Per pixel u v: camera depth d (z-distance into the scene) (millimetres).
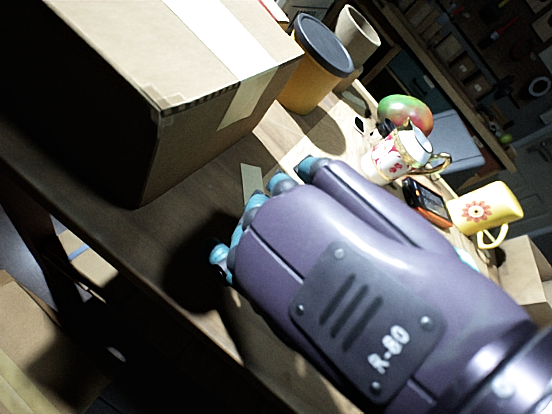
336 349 78
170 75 113
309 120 371
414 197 427
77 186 165
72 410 435
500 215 470
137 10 119
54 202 154
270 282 95
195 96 116
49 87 128
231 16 165
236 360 174
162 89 107
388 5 1278
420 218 88
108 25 105
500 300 69
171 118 112
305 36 279
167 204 193
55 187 158
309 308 84
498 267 556
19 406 399
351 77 450
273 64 170
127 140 126
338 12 1390
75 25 96
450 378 63
